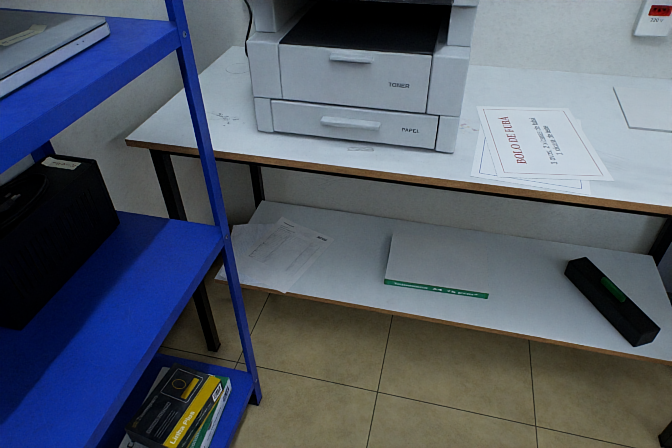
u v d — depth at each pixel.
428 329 1.627
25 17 0.697
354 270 1.482
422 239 1.549
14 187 0.859
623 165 0.939
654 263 1.494
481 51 1.313
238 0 1.385
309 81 0.943
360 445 1.326
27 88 0.570
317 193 1.754
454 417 1.386
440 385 1.465
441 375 1.491
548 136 1.026
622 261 1.501
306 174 1.713
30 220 0.799
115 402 0.723
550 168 0.931
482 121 1.081
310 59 0.915
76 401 0.718
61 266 0.881
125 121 1.267
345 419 1.384
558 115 1.099
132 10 1.234
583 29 1.223
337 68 0.913
